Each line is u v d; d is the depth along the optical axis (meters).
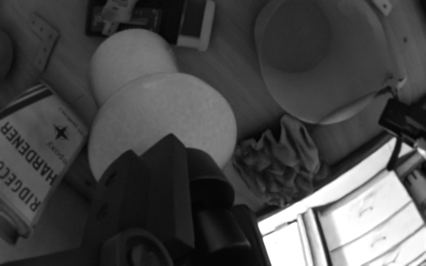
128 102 0.081
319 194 1.651
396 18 0.201
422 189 1.247
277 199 0.309
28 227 0.157
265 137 0.286
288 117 0.270
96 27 0.203
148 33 0.163
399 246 1.005
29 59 0.233
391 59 0.231
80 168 0.327
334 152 0.305
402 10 0.194
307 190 0.290
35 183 0.179
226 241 0.060
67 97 0.265
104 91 0.122
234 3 0.213
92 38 0.228
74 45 0.230
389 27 0.210
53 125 0.235
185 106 0.087
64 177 0.340
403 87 0.249
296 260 1.482
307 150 0.258
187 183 0.058
